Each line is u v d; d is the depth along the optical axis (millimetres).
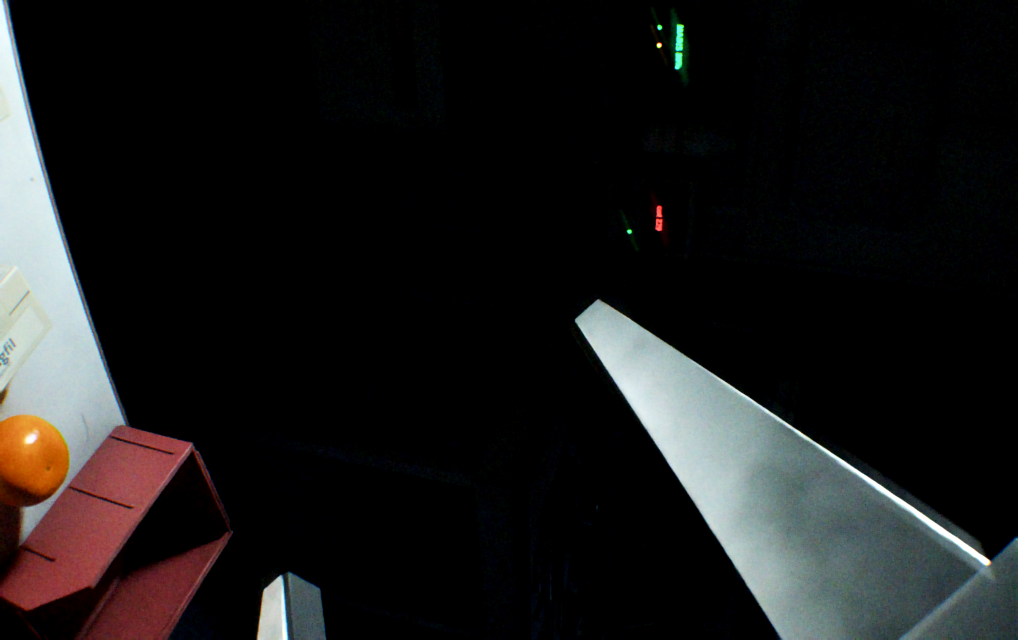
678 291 2370
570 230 2370
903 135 1817
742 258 2244
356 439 2463
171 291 1736
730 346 2415
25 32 1206
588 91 2126
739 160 2100
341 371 2270
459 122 2056
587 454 2479
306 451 1913
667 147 1825
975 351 2164
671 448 112
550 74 2112
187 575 580
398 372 2878
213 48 1741
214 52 1748
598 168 1864
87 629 539
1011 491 2369
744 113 2028
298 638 146
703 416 112
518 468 1774
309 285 2353
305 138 2052
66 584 453
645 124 1828
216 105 1792
